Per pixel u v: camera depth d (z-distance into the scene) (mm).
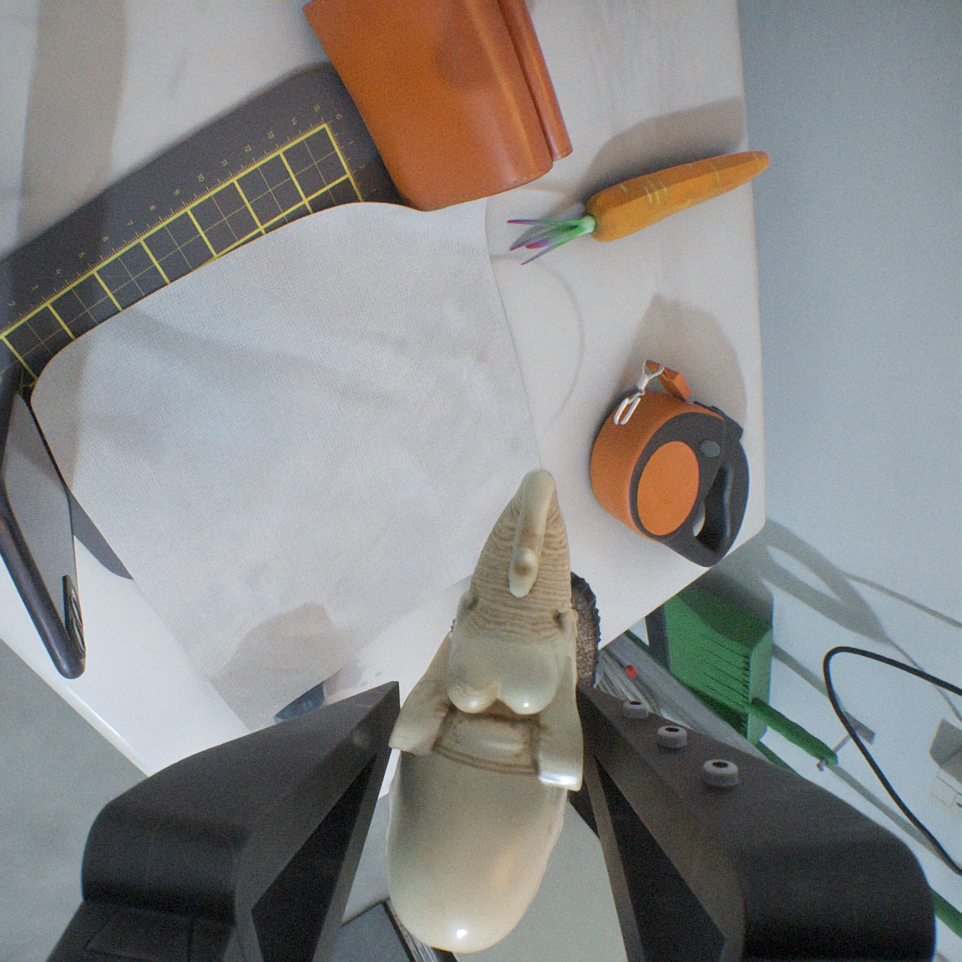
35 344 289
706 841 69
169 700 419
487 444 419
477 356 384
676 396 434
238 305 317
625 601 556
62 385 296
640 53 333
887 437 512
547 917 1975
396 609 453
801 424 595
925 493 505
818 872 60
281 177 296
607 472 441
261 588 404
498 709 120
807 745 754
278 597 412
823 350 525
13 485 191
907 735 674
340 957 2130
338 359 351
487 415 408
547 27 309
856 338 489
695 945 89
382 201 320
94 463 325
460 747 119
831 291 487
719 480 485
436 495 422
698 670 964
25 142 252
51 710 1366
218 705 436
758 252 530
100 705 400
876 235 427
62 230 272
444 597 469
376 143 290
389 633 465
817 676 779
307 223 309
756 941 59
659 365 405
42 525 220
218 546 377
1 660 1266
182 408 331
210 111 274
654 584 561
